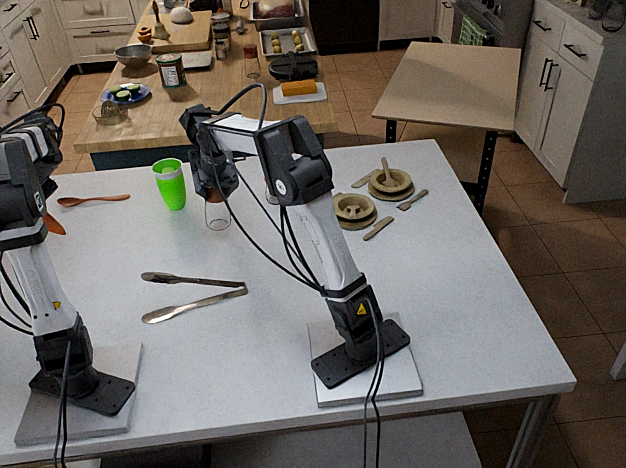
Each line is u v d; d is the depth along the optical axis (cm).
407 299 116.9
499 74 222.9
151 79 218.4
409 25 468.2
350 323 94.5
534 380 99.4
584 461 179.3
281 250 131.7
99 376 100.3
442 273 122.9
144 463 147.9
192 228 140.2
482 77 221.3
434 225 136.9
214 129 96.1
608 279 245.5
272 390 100.1
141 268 128.7
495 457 181.7
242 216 143.4
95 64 470.9
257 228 139.1
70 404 97.6
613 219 279.6
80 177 162.6
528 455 118.9
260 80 212.7
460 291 118.1
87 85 450.4
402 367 100.8
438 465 156.8
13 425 96.7
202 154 110.8
